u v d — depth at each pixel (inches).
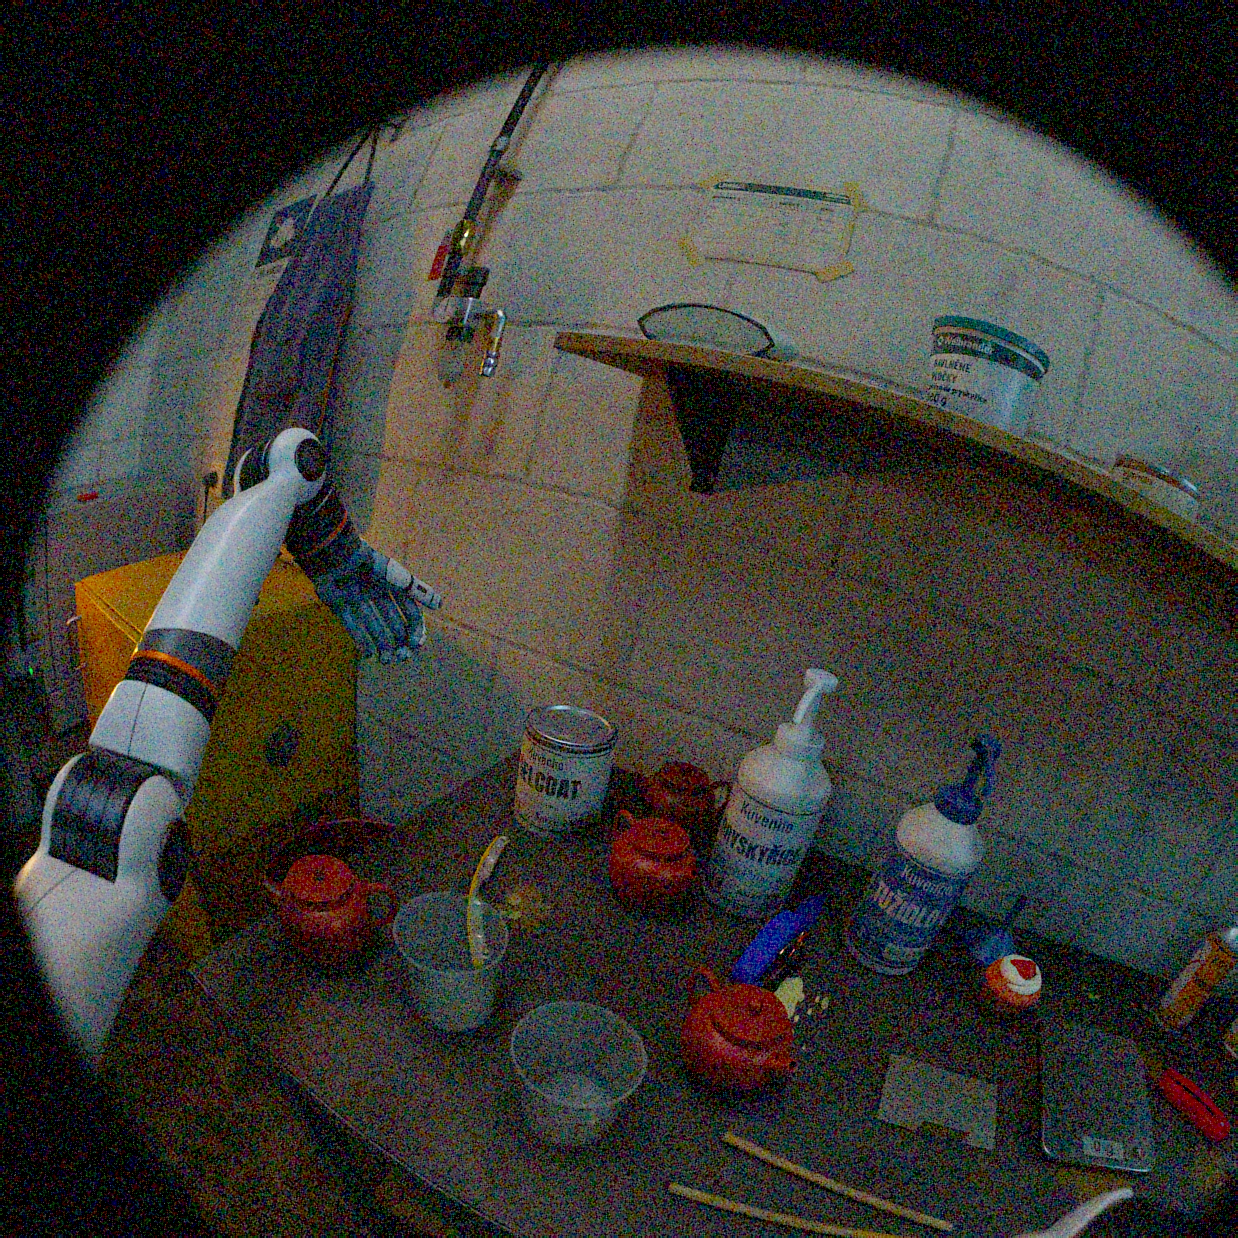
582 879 27.76
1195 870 27.26
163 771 10.37
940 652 29.22
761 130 21.28
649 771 37.10
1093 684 26.84
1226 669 23.64
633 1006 22.02
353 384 35.18
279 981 17.49
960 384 19.84
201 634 11.56
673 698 34.98
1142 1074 21.17
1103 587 25.16
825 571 29.85
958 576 27.68
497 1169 14.53
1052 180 17.50
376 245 30.57
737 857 26.97
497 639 37.73
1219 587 22.57
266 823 38.16
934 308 23.22
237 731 33.25
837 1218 15.18
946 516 26.90
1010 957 25.32
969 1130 17.95
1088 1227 6.11
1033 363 18.82
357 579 19.93
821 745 25.68
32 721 36.45
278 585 37.47
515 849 28.30
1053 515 24.98
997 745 23.08
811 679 24.64
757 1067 17.97
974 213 20.17
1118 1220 5.71
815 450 27.91
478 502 34.98
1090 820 28.96
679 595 32.83
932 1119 19.28
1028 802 29.96
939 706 30.11
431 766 43.54
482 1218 12.98
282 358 32.07
